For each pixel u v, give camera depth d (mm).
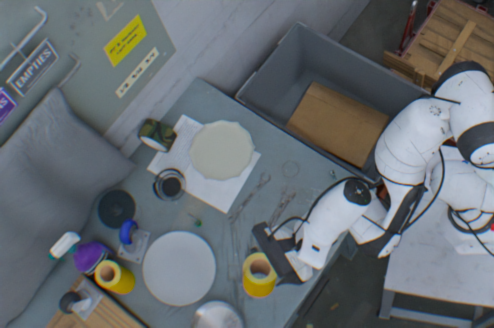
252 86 2164
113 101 1549
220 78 2084
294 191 1707
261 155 1778
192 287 1528
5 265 1257
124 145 1710
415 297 2307
